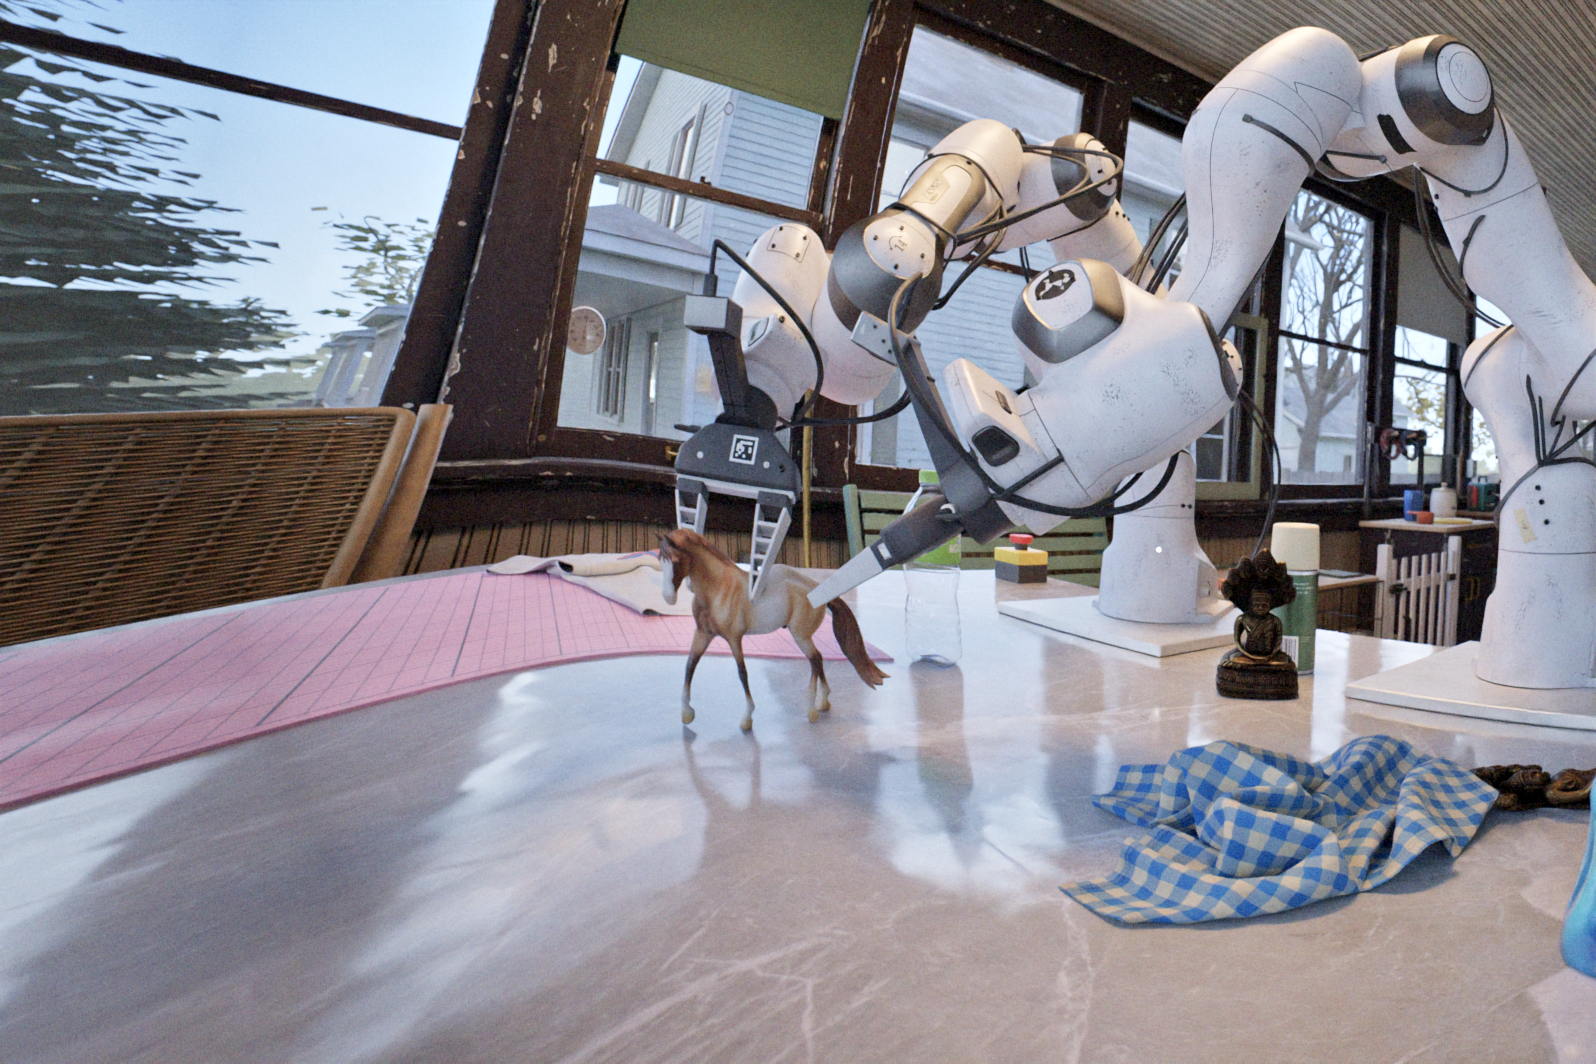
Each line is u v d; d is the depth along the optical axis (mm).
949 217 770
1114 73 3372
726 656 656
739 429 592
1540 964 342
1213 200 784
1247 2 3155
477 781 387
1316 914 410
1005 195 956
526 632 593
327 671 537
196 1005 289
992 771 572
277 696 507
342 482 1135
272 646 595
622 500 1662
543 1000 259
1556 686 901
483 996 265
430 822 359
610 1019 249
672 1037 240
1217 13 3250
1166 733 741
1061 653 1005
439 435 1214
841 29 2353
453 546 1403
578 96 1588
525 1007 258
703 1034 240
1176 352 608
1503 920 400
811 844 362
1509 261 944
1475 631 4626
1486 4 3091
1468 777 596
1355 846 485
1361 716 844
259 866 351
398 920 304
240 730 468
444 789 383
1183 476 1251
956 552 872
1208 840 467
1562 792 562
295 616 660
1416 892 443
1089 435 590
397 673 522
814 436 2282
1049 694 818
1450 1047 268
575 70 1581
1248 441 3987
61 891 362
